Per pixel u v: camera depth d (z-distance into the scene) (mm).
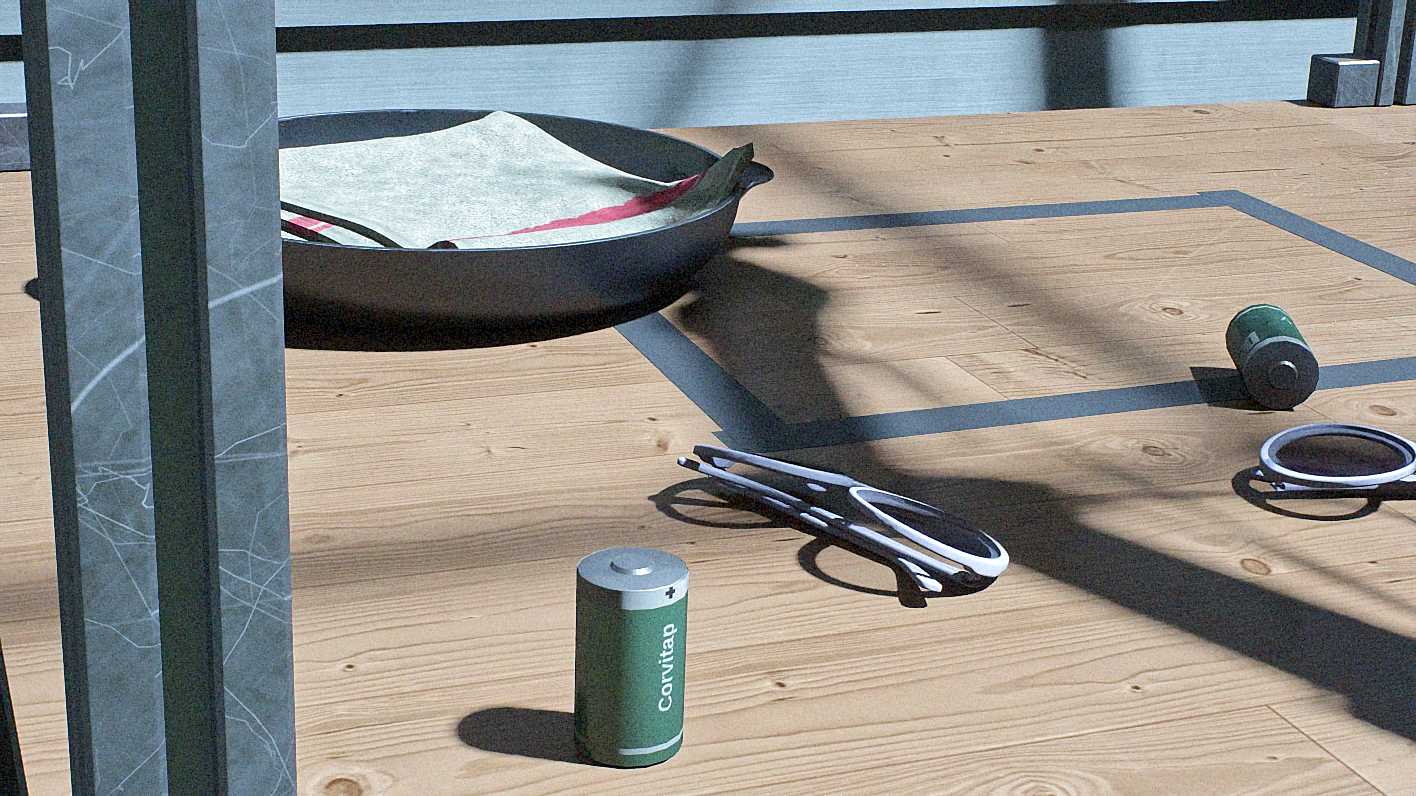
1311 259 1262
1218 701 723
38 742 668
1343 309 1167
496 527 841
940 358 1061
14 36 1454
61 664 718
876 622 772
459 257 1019
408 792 648
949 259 1233
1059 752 686
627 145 1287
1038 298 1166
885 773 669
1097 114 1636
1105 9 1757
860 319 1118
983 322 1120
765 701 712
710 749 680
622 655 653
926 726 699
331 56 1535
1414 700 729
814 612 778
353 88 1546
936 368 1046
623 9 1597
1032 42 1739
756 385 1013
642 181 1211
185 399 407
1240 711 717
